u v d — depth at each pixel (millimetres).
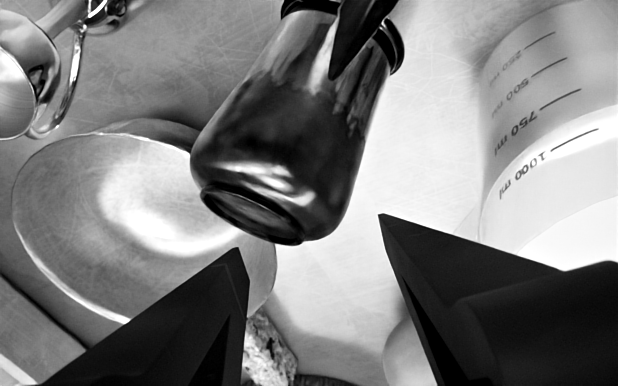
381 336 440
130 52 323
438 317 93
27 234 339
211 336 115
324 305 428
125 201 383
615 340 64
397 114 322
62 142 291
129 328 107
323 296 422
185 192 376
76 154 341
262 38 306
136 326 107
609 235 222
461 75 302
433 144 330
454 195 350
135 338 102
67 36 323
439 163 337
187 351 104
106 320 479
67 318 485
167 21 308
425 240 113
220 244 388
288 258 404
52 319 483
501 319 67
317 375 482
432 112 318
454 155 332
